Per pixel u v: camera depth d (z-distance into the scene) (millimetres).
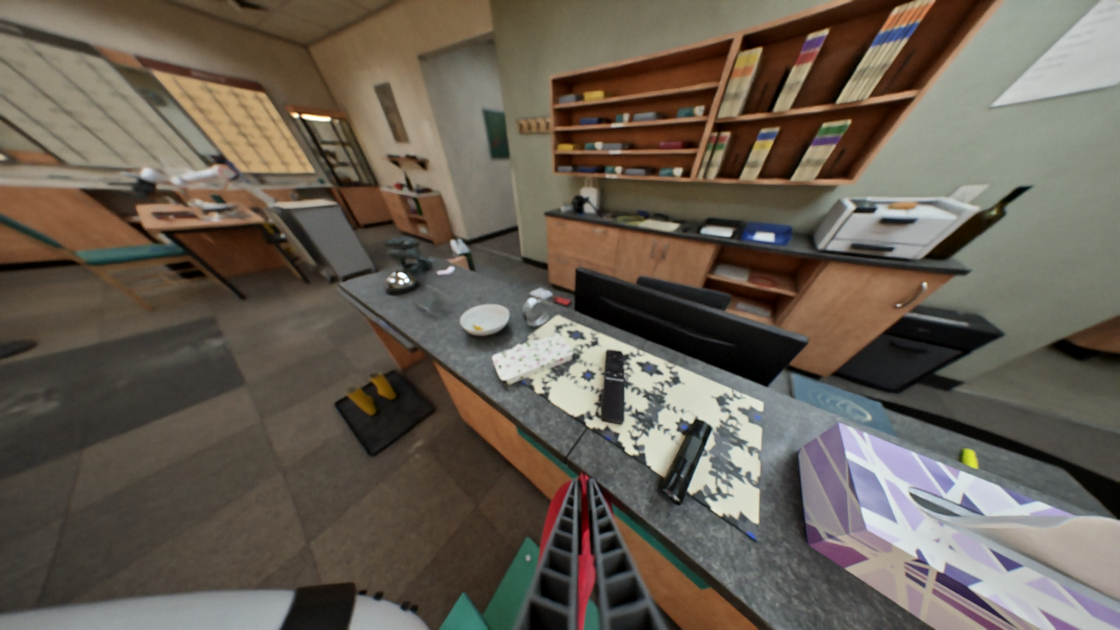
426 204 3922
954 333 1408
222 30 3677
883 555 216
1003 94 1192
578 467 315
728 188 1802
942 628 222
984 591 192
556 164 2258
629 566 85
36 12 3081
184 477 1318
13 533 1207
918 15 1076
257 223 2630
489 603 917
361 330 2284
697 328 512
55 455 1453
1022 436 1491
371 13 2992
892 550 209
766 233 1703
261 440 1449
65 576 1082
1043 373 1864
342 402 1635
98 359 2021
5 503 1298
